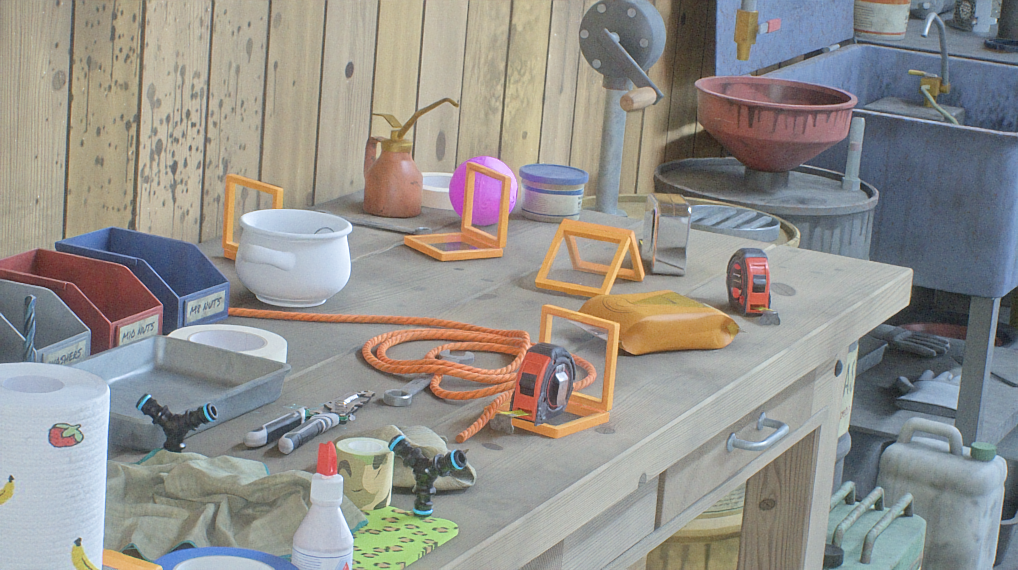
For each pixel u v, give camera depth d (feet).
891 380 15.805
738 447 9.546
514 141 13.178
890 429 14.801
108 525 7.152
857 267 11.001
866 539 12.199
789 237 12.693
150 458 7.667
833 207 13.310
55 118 9.418
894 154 14.362
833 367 10.692
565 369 8.432
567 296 10.112
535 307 9.908
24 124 9.248
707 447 9.338
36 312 8.655
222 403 8.125
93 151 9.687
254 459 7.873
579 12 13.643
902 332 16.637
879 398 15.400
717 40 14.622
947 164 14.246
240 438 8.060
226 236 10.219
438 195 11.407
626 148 14.623
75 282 9.104
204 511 7.159
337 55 11.289
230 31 10.434
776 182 13.686
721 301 10.239
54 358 8.396
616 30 12.230
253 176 10.816
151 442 7.831
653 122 14.916
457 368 8.829
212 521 7.179
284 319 9.437
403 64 11.883
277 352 8.734
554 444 8.267
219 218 10.623
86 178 9.677
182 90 10.170
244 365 8.536
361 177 11.706
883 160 14.395
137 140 9.960
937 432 14.001
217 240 10.521
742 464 9.751
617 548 8.716
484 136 12.843
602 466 8.096
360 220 10.983
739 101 13.325
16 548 5.669
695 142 15.627
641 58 12.212
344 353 9.090
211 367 8.593
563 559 8.276
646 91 11.953
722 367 9.309
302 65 11.019
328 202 11.362
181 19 10.078
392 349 9.177
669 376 9.138
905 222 14.411
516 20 12.933
